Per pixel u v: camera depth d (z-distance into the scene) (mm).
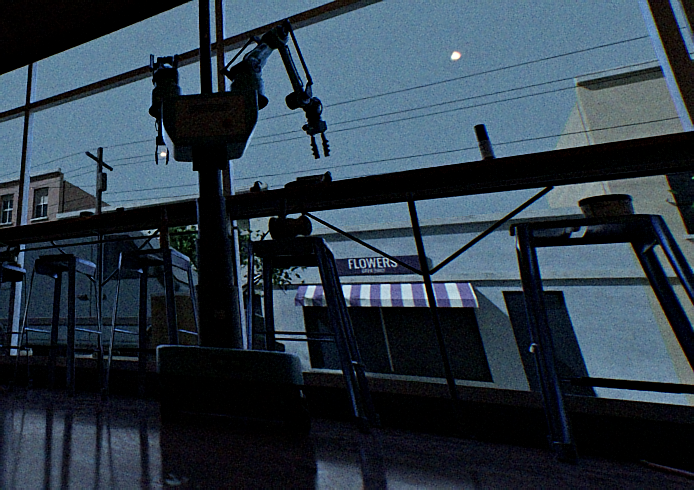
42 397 2477
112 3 1278
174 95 2315
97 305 3088
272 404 1623
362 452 1365
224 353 1698
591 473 1474
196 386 1723
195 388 1722
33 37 1422
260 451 1199
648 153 1963
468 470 1254
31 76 4464
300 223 2283
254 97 2149
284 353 1677
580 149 2021
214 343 1900
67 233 3541
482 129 2493
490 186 2349
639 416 2023
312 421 2220
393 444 1638
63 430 1309
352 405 1955
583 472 1475
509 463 1483
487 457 1568
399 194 2489
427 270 2375
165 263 2574
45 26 1374
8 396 2445
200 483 806
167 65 2494
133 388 3072
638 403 2032
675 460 1949
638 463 1842
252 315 2256
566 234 2028
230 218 2769
